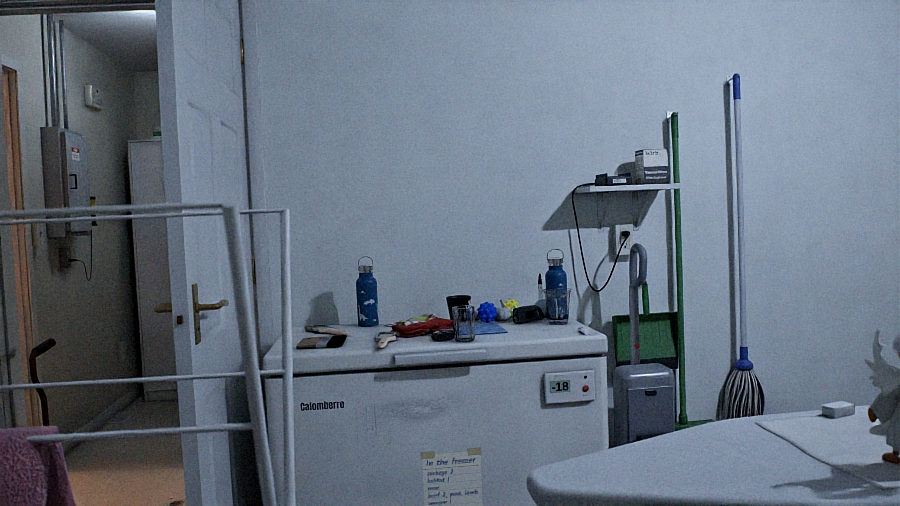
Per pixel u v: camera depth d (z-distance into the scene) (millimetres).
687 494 863
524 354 2142
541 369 2154
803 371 2935
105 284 4816
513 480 2159
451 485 2139
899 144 2940
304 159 2678
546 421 2162
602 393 2179
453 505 2142
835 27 2887
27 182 3710
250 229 2711
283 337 1030
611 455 1017
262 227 2659
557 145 2781
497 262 2775
